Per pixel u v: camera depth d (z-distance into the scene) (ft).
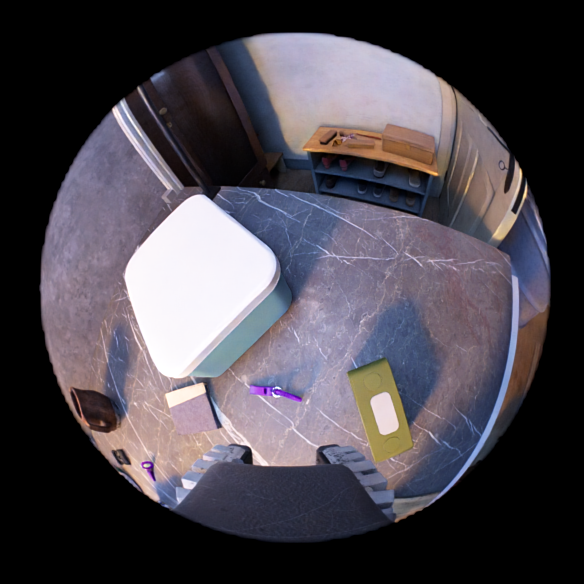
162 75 1.038
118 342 1.515
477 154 1.533
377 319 1.150
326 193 5.002
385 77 2.123
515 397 1.922
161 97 1.443
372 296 1.208
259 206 1.699
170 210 2.050
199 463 0.207
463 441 0.693
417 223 1.328
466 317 1.009
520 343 2.438
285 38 1.559
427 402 0.895
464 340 0.963
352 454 0.264
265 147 5.247
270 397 1.105
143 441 1.083
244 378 1.178
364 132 3.616
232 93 2.432
